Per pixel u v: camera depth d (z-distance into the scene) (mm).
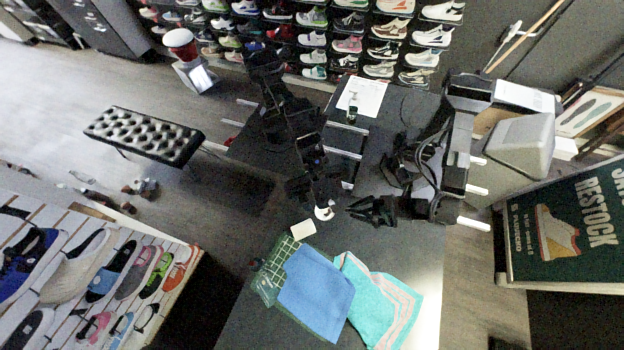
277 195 1983
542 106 1730
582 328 1145
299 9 2066
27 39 3367
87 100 2726
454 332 1435
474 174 1617
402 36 1822
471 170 1609
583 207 1202
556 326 1275
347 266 692
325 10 1893
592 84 1652
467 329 1441
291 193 459
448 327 1450
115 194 2029
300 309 653
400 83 2350
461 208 1875
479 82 480
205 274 1657
